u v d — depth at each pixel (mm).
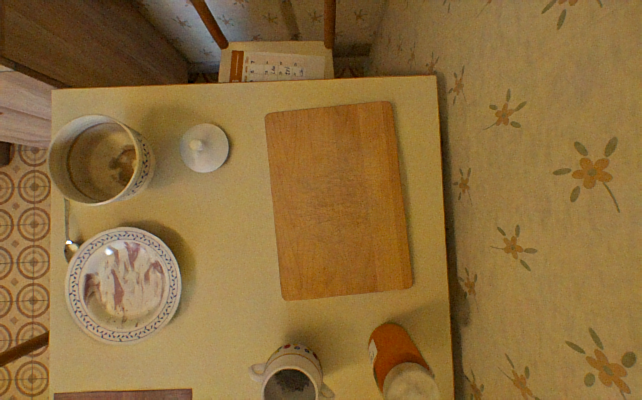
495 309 310
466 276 372
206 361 361
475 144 338
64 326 364
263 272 366
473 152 344
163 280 359
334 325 363
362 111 357
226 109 376
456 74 380
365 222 351
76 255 350
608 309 184
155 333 345
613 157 178
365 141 355
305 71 672
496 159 298
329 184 353
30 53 480
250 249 368
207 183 372
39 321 1103
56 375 361
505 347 294
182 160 373
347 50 1025
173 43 941
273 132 356
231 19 827
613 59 175
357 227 350
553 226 227
